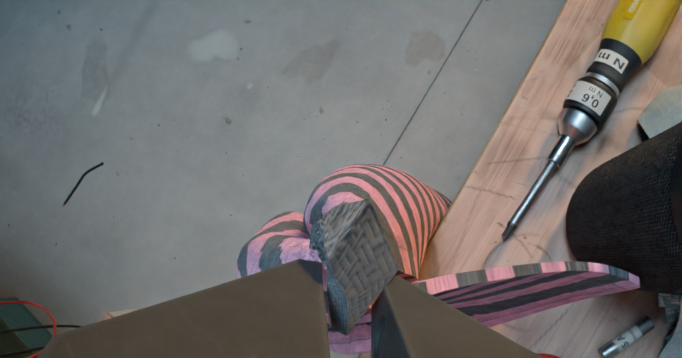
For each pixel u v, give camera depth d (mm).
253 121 1234
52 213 1254
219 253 1199
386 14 1240
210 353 65
